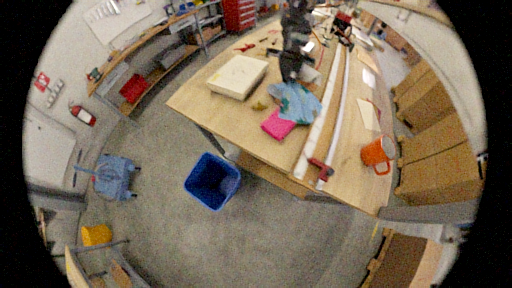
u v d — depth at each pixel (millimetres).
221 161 744
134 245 846
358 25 1046
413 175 823
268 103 395
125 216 969
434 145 586
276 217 1056
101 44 586
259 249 945
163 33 1075
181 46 1471
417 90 957
